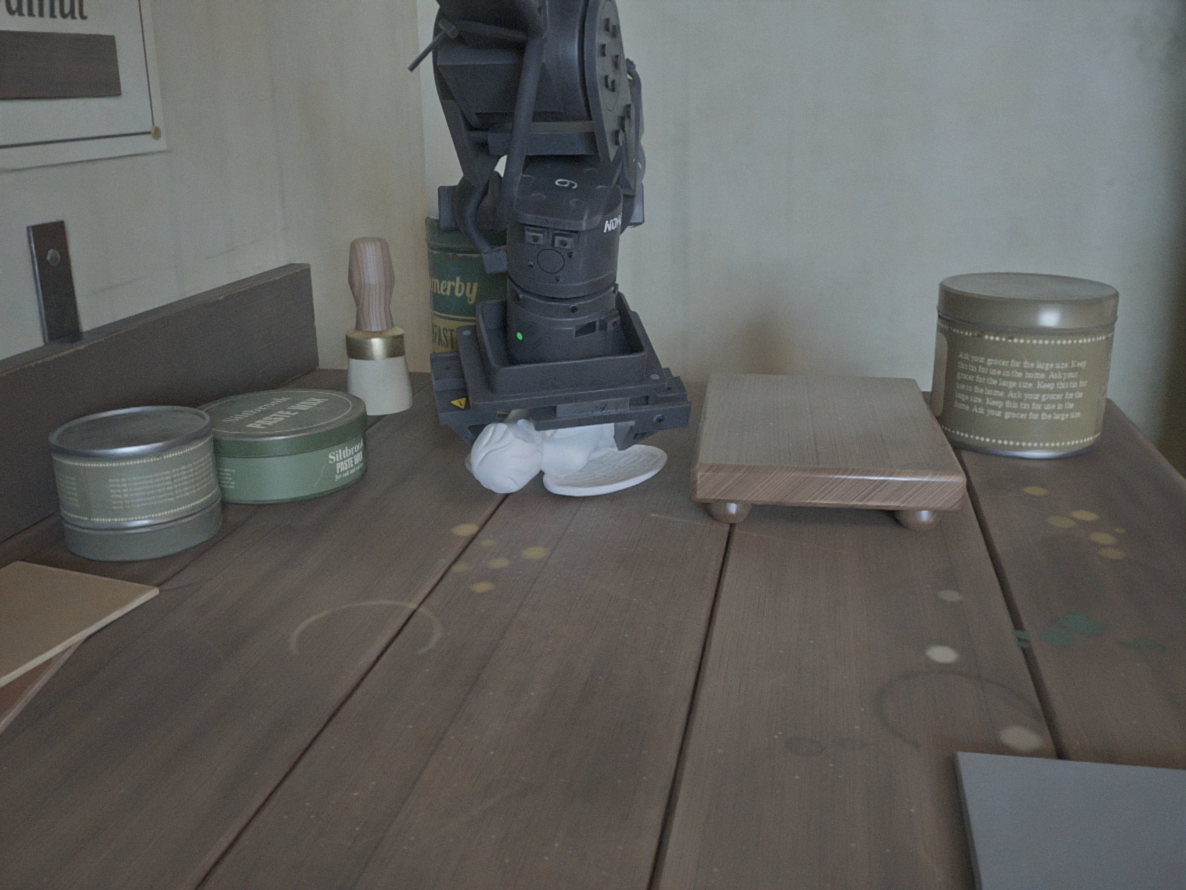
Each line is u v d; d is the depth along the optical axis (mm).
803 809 351
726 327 1213
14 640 452
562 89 473
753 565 534
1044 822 332
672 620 479
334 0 979
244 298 810
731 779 367
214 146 797
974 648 450
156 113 717
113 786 366
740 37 1120
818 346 1198
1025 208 1112
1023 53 1069
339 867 326
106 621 473
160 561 548
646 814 349
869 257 1159
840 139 1129
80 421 580
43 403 598
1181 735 384
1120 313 1123
